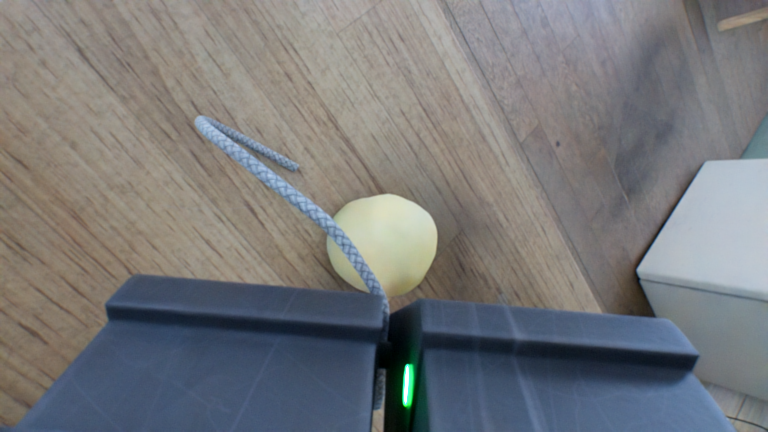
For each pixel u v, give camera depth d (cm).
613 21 181.2
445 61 22.5
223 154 17.2
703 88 222.4
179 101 16.3
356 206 18.7
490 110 24.3
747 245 171.2
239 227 17.7
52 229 14.5
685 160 216.7
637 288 200.3
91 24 14.8
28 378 14.4
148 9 15.7
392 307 21.6
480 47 144.9
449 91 22.8
